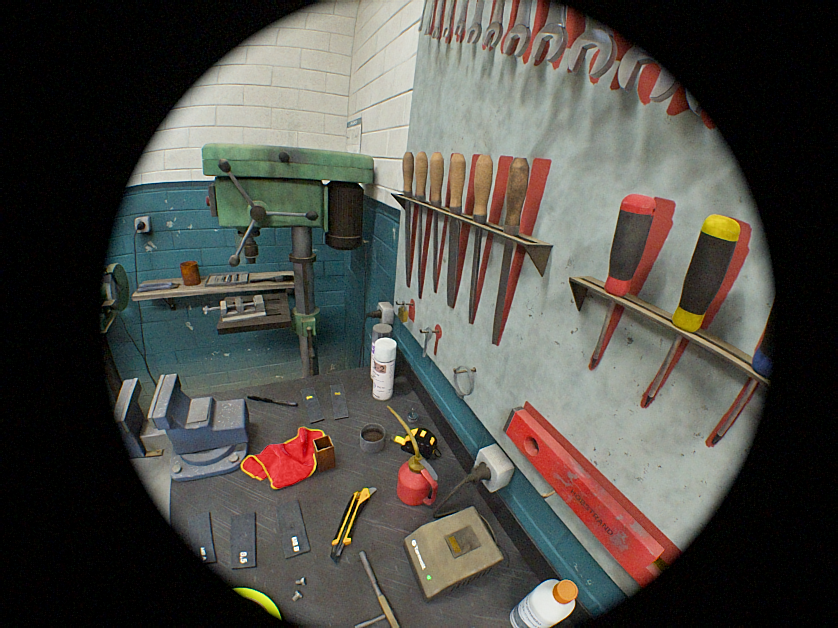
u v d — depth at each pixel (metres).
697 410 0.266
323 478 0.673
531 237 0.437
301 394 0.907
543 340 0.445
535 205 0.429
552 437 0.430
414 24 0.746
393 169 0.977
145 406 1.586
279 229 1.560
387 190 1.044
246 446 0.690
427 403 0.908
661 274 0.289
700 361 0.262
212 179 1.296
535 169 0.419
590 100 0.326
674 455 0.288
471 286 0.562
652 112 0.267
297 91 1.292
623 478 0.344
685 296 0.234
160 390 0.579
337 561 0.509
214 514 0.540
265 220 0.995
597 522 0.340
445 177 0.636
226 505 0.565
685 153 0.248
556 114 0.373
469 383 0.641
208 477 0.610
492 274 0.534
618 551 0.311
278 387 0.917
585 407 0.390
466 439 0.743
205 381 1.725
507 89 0.442
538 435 0.429
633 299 0.304
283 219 1.020
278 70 1.207
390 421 0.865
